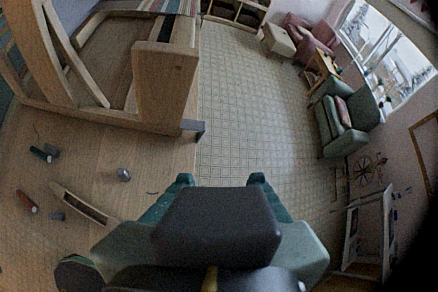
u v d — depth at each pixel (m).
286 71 1.911
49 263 0.451
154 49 0.229
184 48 0.238
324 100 1.268
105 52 0.601
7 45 0.235
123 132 0.457
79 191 0.345
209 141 1.268
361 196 0.777
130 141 0.447
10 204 0.220
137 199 0.372
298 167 1.242
